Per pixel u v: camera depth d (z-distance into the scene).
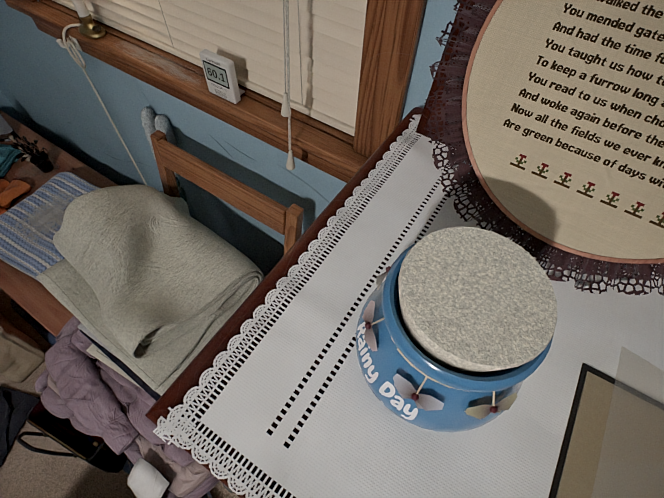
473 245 0.214
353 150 0.625
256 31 0.608
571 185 0.302
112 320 0.771
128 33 0.796
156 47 0.781
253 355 0.301
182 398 0.286
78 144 1.502
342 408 0.282
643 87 0.268
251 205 0.793
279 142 0.724
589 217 0.302
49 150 1.432
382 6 0.429
